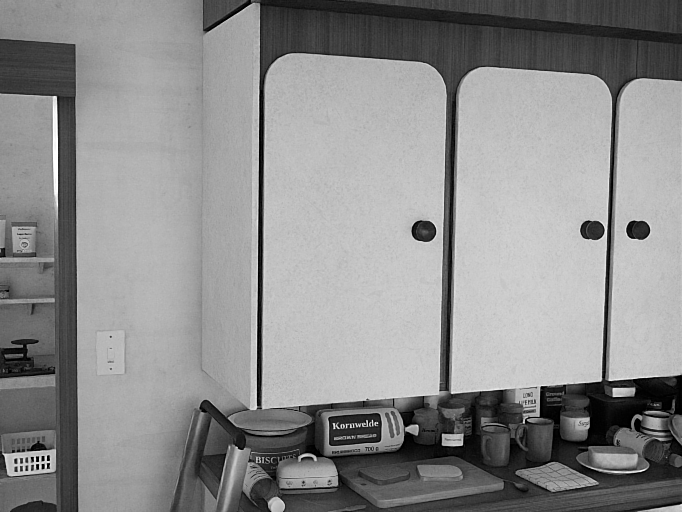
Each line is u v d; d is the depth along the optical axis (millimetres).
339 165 2064
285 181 2018
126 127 2347
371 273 2115
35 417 4669
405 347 2163
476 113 2186
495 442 2422
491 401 2707
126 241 2370
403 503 2124
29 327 4623
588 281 2348
